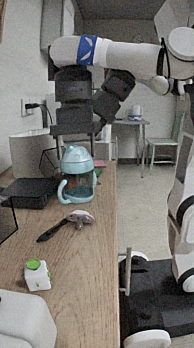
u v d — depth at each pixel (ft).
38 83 3.743
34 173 2.243
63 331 0.686
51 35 3.405
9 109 2.674
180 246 2.438
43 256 1.126
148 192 8.008
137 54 1.187
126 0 6.259
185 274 2.715
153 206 6.968
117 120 9.220
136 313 2.542
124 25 8.584
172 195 2.558
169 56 1.122
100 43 1.199
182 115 8.889
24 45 2.778
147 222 6.070
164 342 2.242
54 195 1.893
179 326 2.434
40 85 3.873
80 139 3.393
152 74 1.279
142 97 10.122
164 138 10.451
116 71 1.879
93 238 1.301
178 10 1.367
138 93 10.045
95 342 0.646
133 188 8.377
